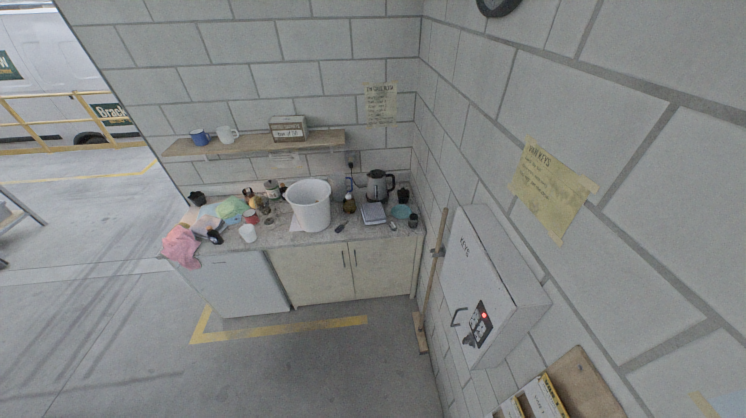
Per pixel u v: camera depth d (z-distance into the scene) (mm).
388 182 2062
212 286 1770
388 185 2030
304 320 2099
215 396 1704
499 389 855
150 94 1464
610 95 406
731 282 285
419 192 1792
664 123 338
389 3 1321
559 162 518
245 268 1683
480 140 849
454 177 1107
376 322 2082
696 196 310
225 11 1265
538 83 563
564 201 514
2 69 3798
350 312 2149
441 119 1210
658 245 356
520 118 635
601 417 454
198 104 1531
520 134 640
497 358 791
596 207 449
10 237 2842
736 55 267
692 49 303
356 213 1778
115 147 4432
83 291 2315
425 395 1701
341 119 1697
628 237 398
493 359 793
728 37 272
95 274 2456
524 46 598
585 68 447
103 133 4454
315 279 1875
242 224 1704
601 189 436
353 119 1707
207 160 1758
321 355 1895
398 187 2008
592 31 427
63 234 2872
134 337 2001
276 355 1897
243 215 1663
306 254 1677
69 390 1729
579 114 466
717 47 281
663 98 337
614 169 410
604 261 441
